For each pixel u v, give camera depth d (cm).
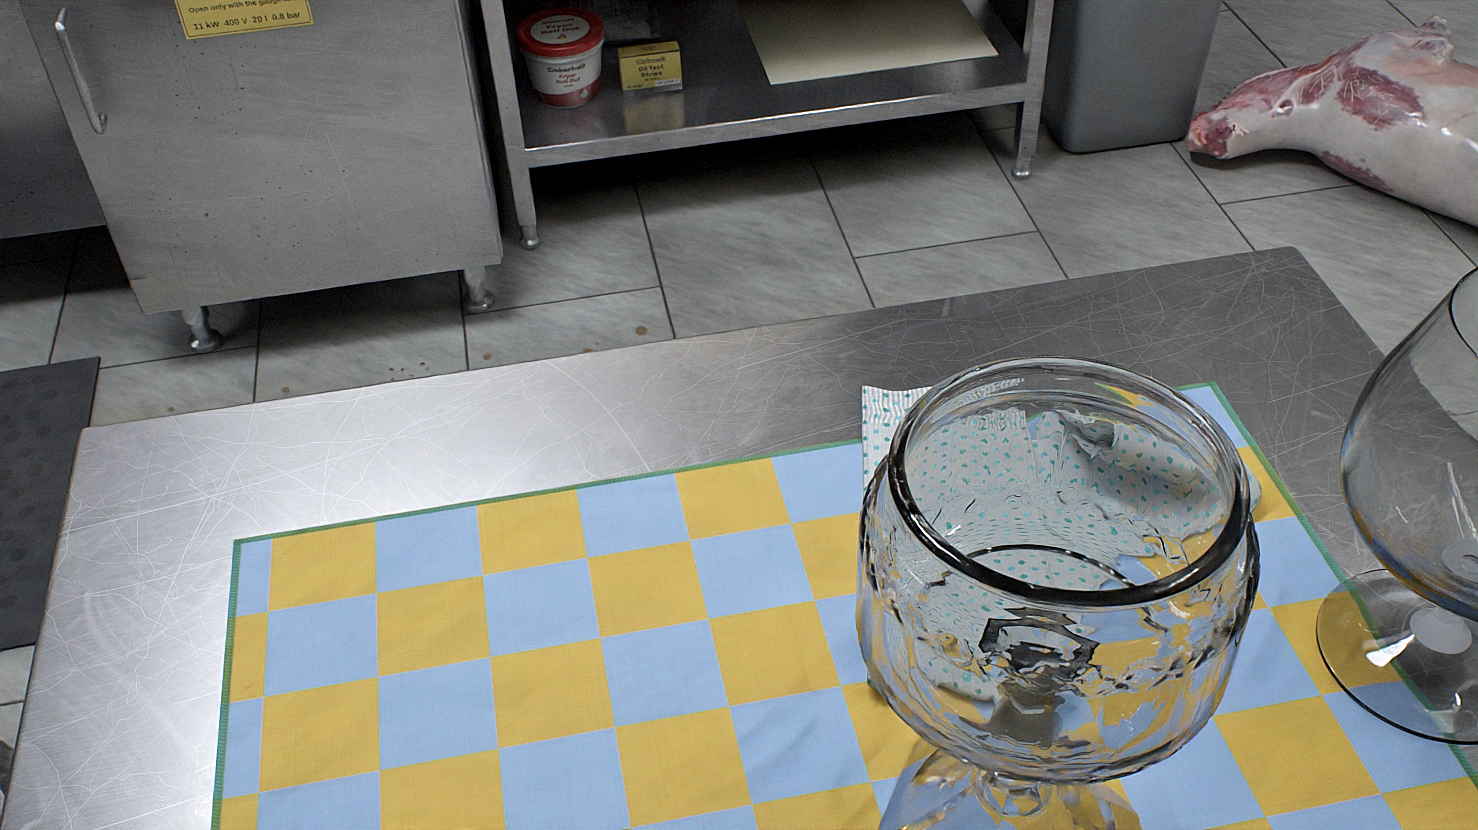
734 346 69.6
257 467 64.5
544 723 53.9
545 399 67.2
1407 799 50.4
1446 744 51.9
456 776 52.3
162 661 56.7
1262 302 70.8
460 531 61.2
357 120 186.5
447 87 185.9
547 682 55.2
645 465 63.8
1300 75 234.3
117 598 59.2
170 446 65.7
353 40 179.3
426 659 56.2
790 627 56.8
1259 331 69.2
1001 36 237.9
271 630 57.6
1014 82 227.0
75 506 63.1
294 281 200.7
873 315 71.0
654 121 222.0
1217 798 50.6
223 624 58.0
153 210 189.3
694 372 68.3
